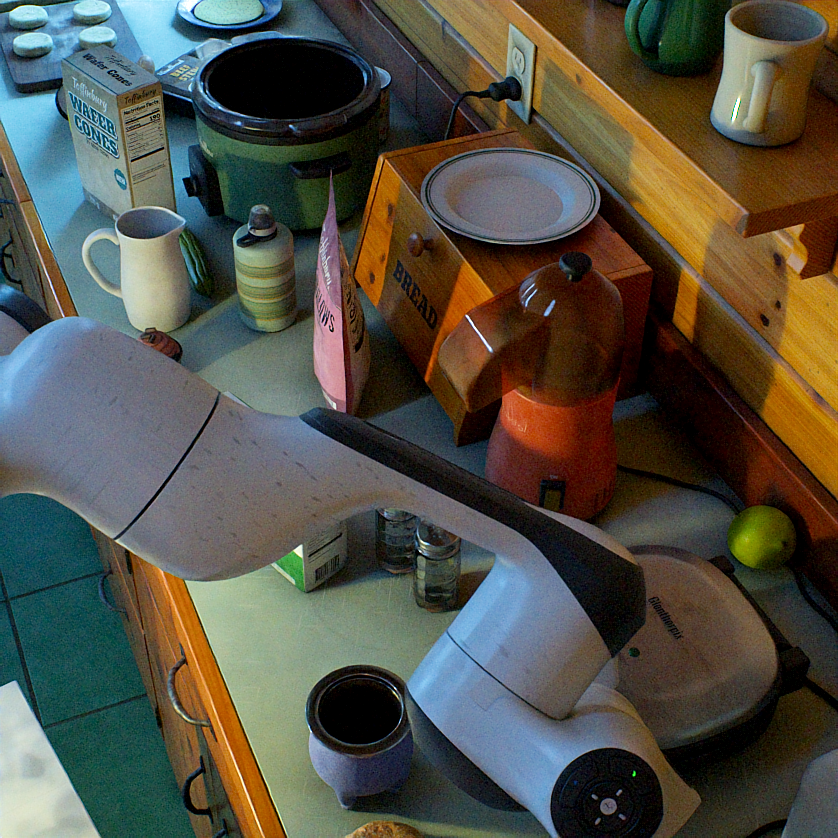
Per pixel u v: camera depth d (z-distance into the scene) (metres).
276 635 1.333
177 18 2.360
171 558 0.789
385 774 1.145
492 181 1.615
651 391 1.613
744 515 1.390
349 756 1.114
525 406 1.358
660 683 1.169
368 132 1.800
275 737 1.244
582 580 0.837
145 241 1.599
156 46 2.279
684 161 1.124
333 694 1.175
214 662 1.307
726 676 1.177
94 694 2.378
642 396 1.618
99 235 1.625
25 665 2.424
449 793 1.203
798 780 1.220
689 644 1.201
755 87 1.073
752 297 1.398
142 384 0.771
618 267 1.496
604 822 0.806
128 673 2.414
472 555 1.419
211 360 1.653
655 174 1.514
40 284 2.116
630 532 1.449
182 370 0.802
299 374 1.636
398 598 1.372
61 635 2.475
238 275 1.655
